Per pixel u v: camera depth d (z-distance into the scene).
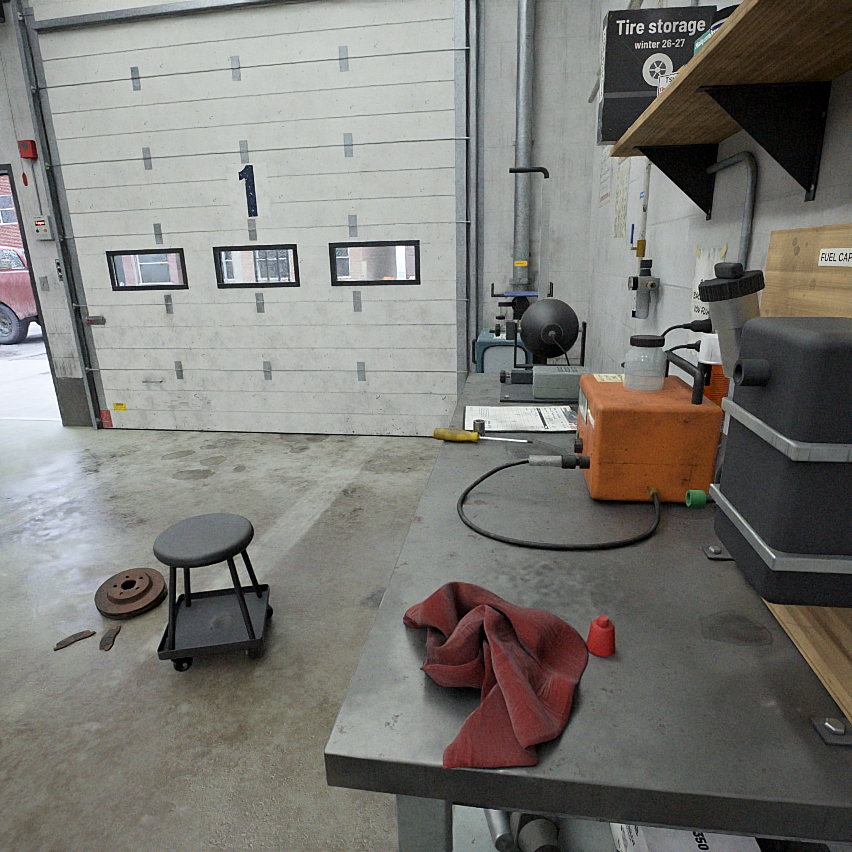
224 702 1.662
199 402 4.319
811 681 0.511
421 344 3.916
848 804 0.393
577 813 0.431
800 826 0.403
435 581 0.692
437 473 1.043
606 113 1.359
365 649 0.572
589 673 0.531
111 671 1.796
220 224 3.870
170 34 3.539
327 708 1.634
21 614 2.100
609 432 0.855
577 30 3.258
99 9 3.554
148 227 3.954
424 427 4.101
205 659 1.848
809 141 0.876
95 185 3.918
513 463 0.938
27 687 1.727
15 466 3.710
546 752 0.446
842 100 0.811
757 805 0.403
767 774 0.419
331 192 3.693
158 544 1.719
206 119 3.669
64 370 4.491
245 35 3.477
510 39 3.325
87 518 2.912
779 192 1.011
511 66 3.368
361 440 4.097
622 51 1.315
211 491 3.233
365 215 3.706
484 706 0.476
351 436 4.196
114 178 3.882
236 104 3.612
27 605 2.157
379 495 3.129
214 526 1.826
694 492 0.670
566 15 3.243
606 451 0.865
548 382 1.525
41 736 1.541
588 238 3.602
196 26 3.502
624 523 0.830
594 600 0.645
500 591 0.668
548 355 1.730
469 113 3.483
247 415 4.290
